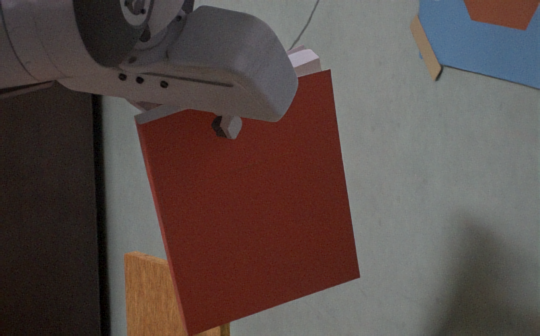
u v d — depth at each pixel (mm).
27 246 2149
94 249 2191
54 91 2124
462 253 1305
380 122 1416
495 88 1233
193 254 1257
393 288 1425
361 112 1448
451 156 1306
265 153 1235
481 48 1242
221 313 1295
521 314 1231
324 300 1563
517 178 1217
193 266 1262
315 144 1246
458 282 1316
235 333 1792
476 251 1284
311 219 1281
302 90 1215
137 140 2041
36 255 2157
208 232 1252
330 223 1290
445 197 1322
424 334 1380
